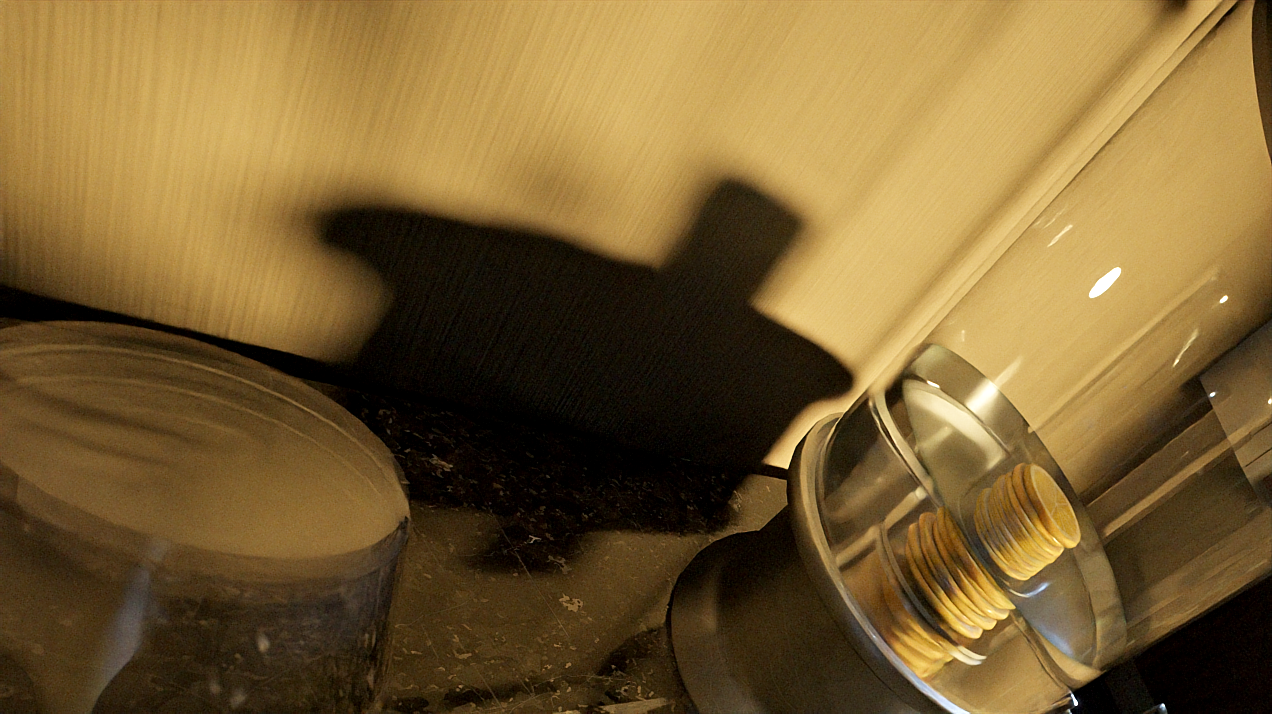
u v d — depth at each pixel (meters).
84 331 0.223
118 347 0.215
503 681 0.272
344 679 0.229
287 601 0.225
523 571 0.298
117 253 0.210
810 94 0.274
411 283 0.261
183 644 0.201
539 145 0.242
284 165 0.212
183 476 0.216
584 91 0.234
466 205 0.247
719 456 0.455
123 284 0.218
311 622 0.228
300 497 0.240
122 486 0.203
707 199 0.291
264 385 0.244
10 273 0.202
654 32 0.230
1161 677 3.066
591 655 0.309
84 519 0.194
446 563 0.272
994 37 0.292
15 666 0.174
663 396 0.381
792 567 0.323
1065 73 0.326
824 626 0.319
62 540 0.189
